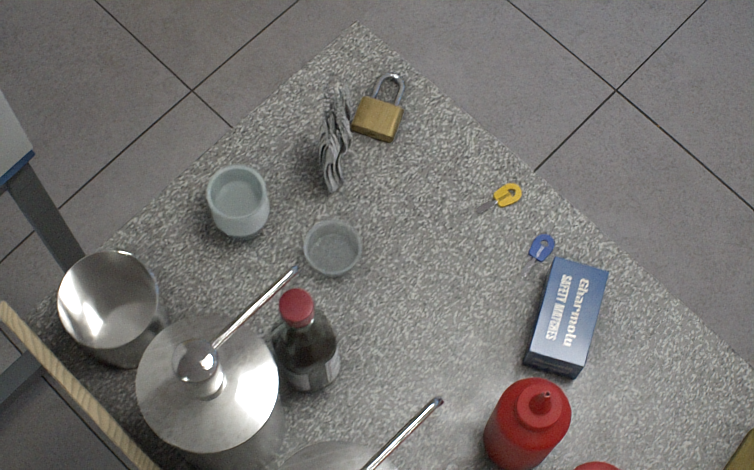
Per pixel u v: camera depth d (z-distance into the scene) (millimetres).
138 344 1221
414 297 1319
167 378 1082
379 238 1342
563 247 1342
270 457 1237
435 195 1361
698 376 1291
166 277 1323
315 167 1371
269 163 1372
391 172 1371
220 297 1316
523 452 1146
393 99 1403
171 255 1332
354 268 1330
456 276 1328
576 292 1266
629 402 1280
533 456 1162
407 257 1335
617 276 1331
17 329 1226
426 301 1318
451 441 1264
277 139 1383
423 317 1311
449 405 1277
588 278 1271
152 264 1328
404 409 1275
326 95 1238
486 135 1389
